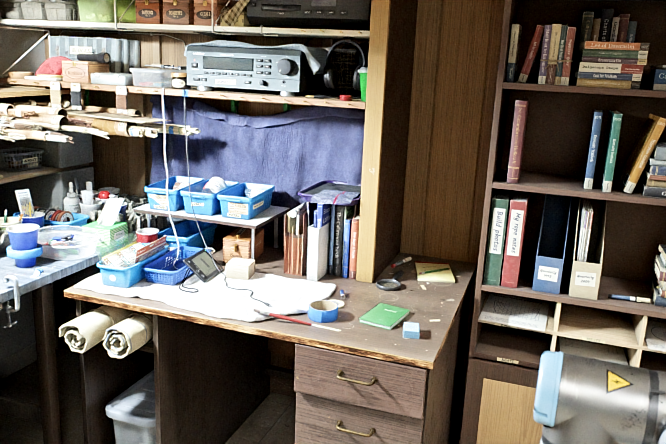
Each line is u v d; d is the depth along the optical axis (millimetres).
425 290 2126
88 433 2141
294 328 1785
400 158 2344
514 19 2083
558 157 2240
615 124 1918
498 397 2174
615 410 595
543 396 618
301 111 2397
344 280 2187
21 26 2761
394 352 1666
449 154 2388
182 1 2208
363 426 1753
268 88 2173
